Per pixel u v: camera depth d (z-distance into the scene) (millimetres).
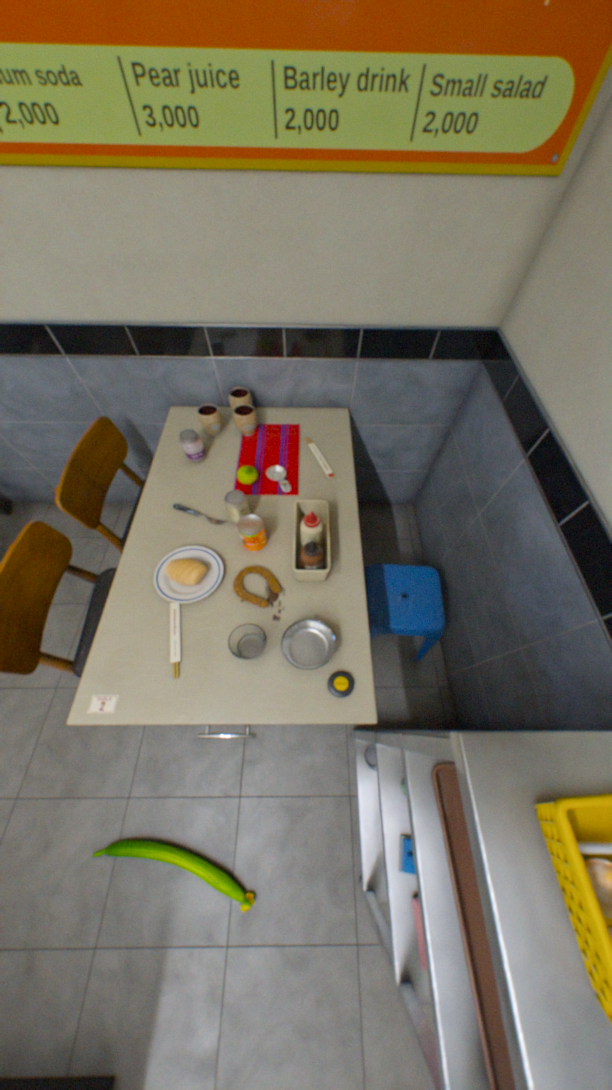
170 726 1449
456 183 861
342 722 829
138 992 1066
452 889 545
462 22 657
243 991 1070
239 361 1269
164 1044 1015
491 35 670
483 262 1008
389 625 1245
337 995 1069
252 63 697
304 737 1435
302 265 1013
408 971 710
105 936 1128
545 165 825
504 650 1115
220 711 837
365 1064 1001
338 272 1028
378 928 893
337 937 1134
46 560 1098
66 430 1560
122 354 1243
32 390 1374
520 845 357
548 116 759
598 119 771
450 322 1157
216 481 1224
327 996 1068
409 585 1332
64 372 1305
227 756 1396
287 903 1175
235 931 1138
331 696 859
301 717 833
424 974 708
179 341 1202
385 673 1574
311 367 1291
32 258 995
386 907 1173
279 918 1155
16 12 646
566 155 811
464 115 757
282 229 939
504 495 1119
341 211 907
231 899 1178
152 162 818
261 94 731
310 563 930
